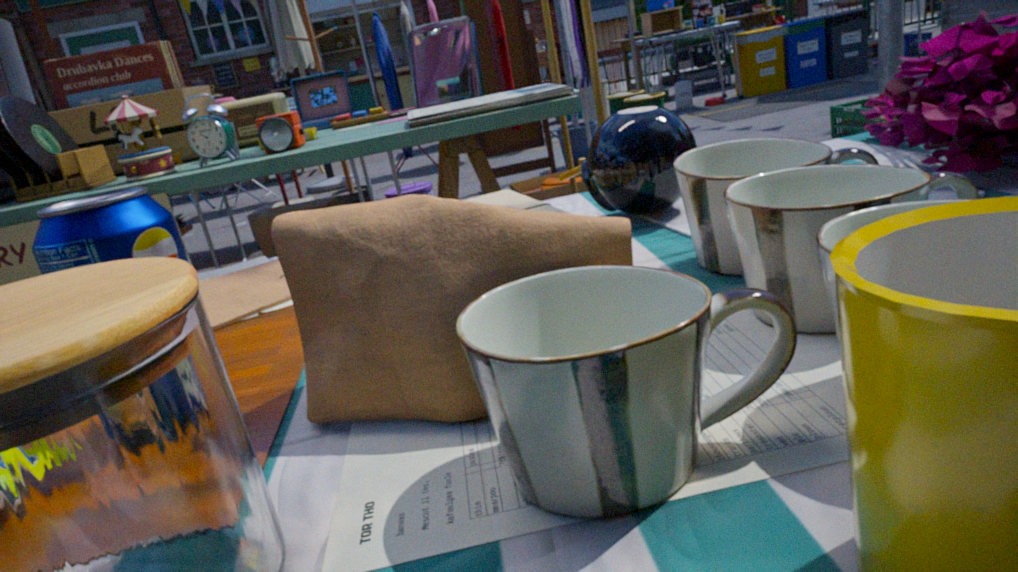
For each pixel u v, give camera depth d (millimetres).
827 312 334
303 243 333
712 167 476
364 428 339
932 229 192
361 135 1818
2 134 1716
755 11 8012
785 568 208
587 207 682
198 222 6118
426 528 257
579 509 242
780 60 6972
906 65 529
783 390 300
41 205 1668
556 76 2300
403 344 317
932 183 346
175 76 2046
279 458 327
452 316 307
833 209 310
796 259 328
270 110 2162
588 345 298
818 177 385
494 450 298
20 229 1673
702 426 263
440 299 308
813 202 388
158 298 191
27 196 1763
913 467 156
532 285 293
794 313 342
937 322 139
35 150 1732
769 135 4943
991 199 190
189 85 9684
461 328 254
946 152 511
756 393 260
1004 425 137
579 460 231
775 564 210
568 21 1849
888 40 1532
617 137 560
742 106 6543
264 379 417
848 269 163
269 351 460
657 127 554
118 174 2123
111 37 9413
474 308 275
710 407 264
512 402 231
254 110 2163
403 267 315
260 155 1813
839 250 175
